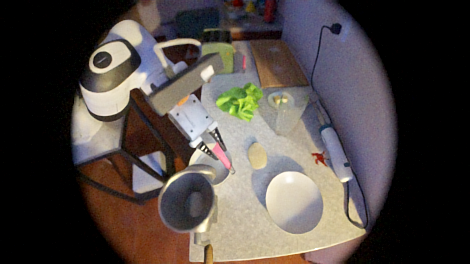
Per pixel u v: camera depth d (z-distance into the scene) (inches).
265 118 24.64
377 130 14.98
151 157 45.63
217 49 26.92
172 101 7.21
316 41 25.75
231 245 15.23
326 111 24.71
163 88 6.79
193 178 10.76
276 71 30.66
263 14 43.19
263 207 17.28
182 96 7.51
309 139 22.08
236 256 14.62
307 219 15.97
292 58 33.41
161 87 7.07
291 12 34.09
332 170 19.24
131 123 66.84
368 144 16.55
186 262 37.78
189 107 11.68
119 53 8.00
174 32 108.09
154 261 37.56
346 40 18.08
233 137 22.85
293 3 32.01
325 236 15.03
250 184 18.85
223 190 18.58
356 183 17.98
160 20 105.89
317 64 26.62
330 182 18.38
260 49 36.05
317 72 26.99
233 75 31.43
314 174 19.12
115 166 54.87
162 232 42.22
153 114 69.22
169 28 103.07
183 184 10.88
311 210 16.51
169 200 10.02
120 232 41.61
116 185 50.55
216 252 14.89
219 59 8.47
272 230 15.87
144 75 9.83
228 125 24.17
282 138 22.39
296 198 17.48
